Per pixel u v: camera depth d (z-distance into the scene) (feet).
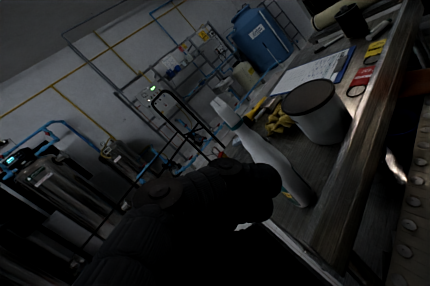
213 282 0.202
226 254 0.219
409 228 0.833
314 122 1.178
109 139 8.783
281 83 2.680
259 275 1.731
